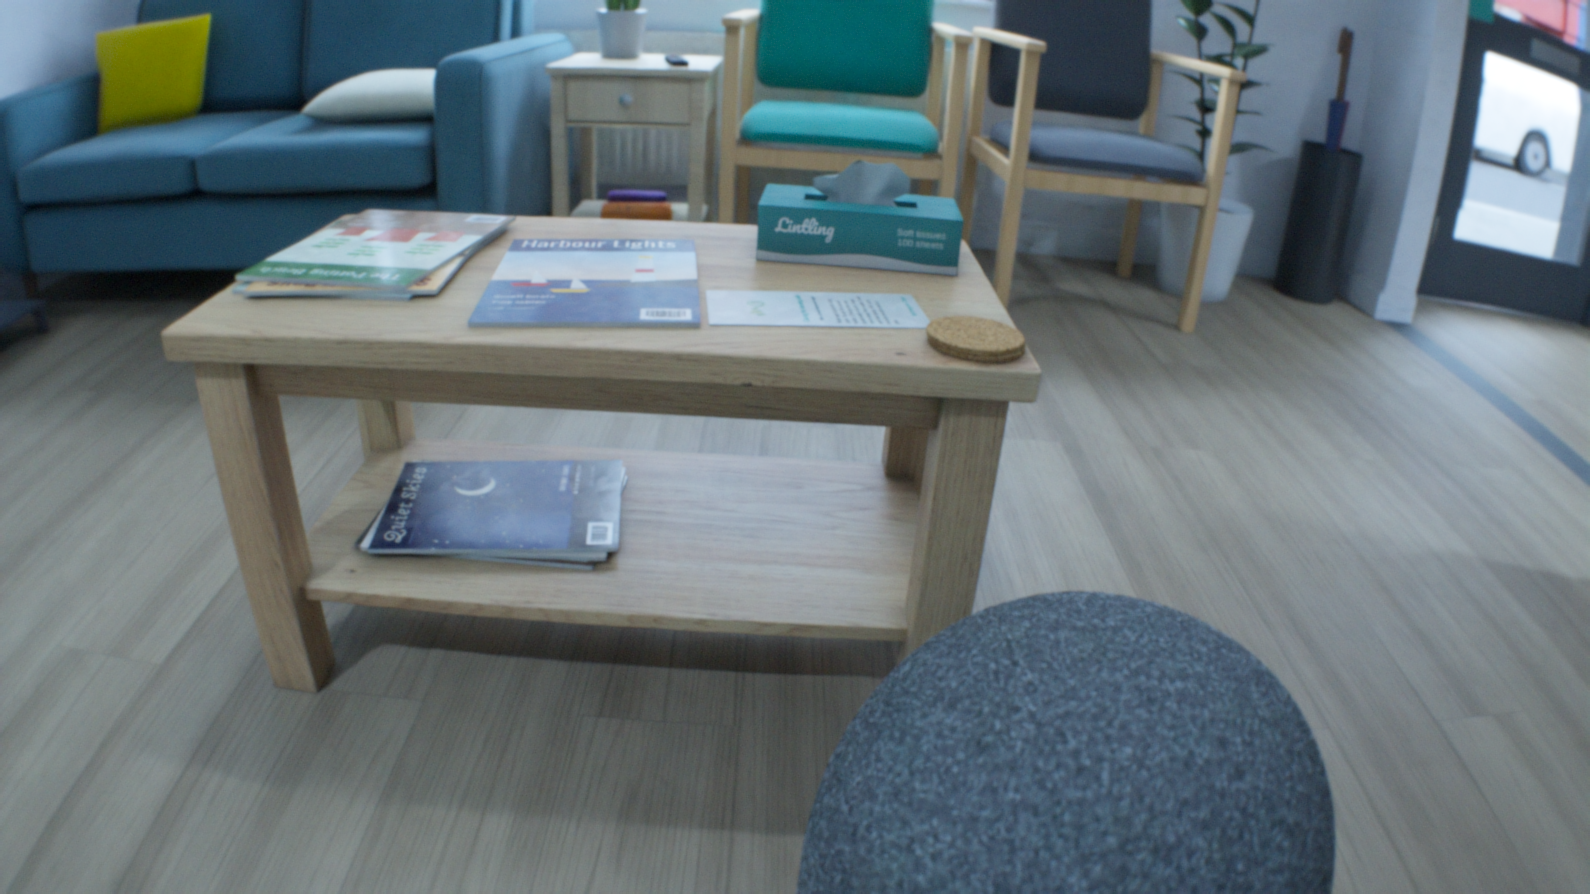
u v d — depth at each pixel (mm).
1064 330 2303
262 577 958
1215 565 1392
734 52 2070
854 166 1072
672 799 947
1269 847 559
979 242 2928
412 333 827
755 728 1049
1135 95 2503
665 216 2380
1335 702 1108
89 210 1925
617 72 2100
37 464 1430
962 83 2079
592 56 2347
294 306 881
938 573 943
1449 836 887
